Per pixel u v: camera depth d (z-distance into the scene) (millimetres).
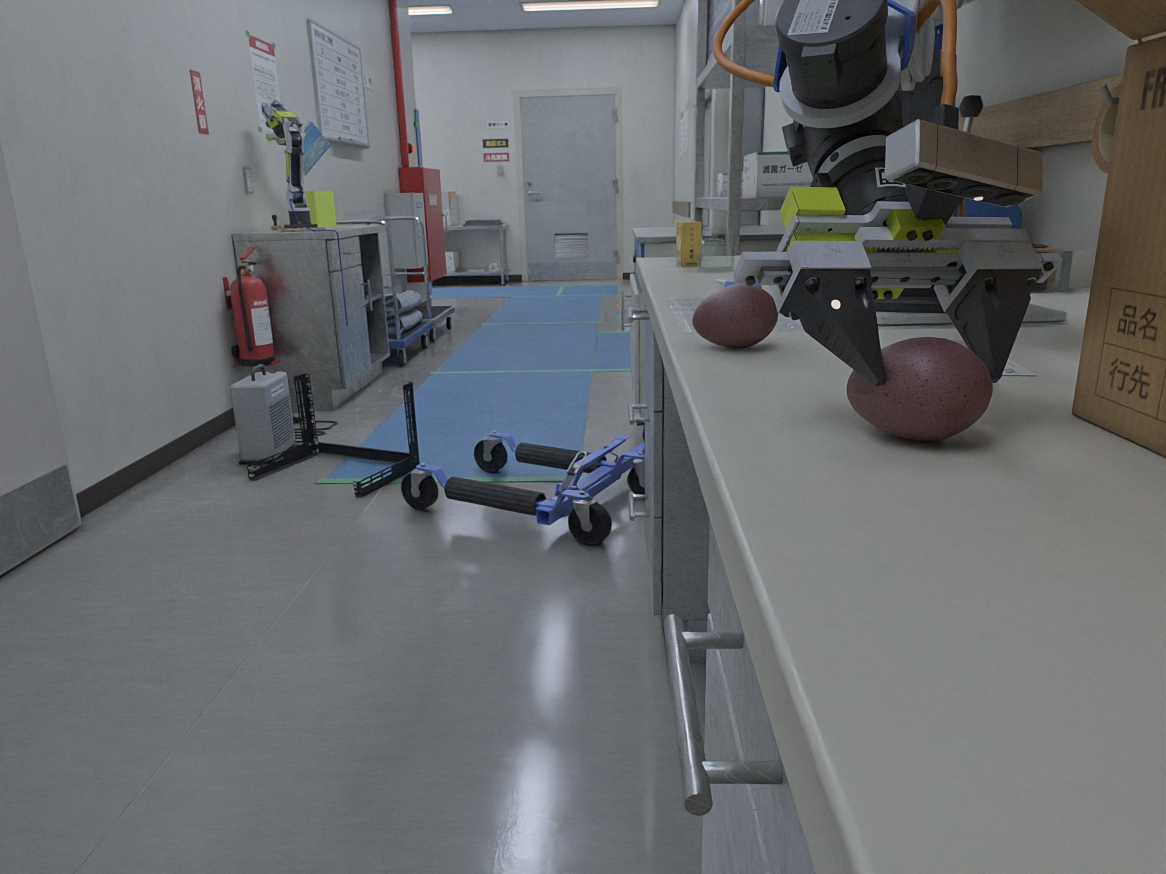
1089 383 488
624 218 9274
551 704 1549
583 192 9202
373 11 5737
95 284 2631
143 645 1792
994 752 207
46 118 2413
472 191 9251
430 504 2510
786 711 243
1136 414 445
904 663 246
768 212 3619
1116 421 463
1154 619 268
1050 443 454
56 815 1295
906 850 177
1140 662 244
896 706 226
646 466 1920
